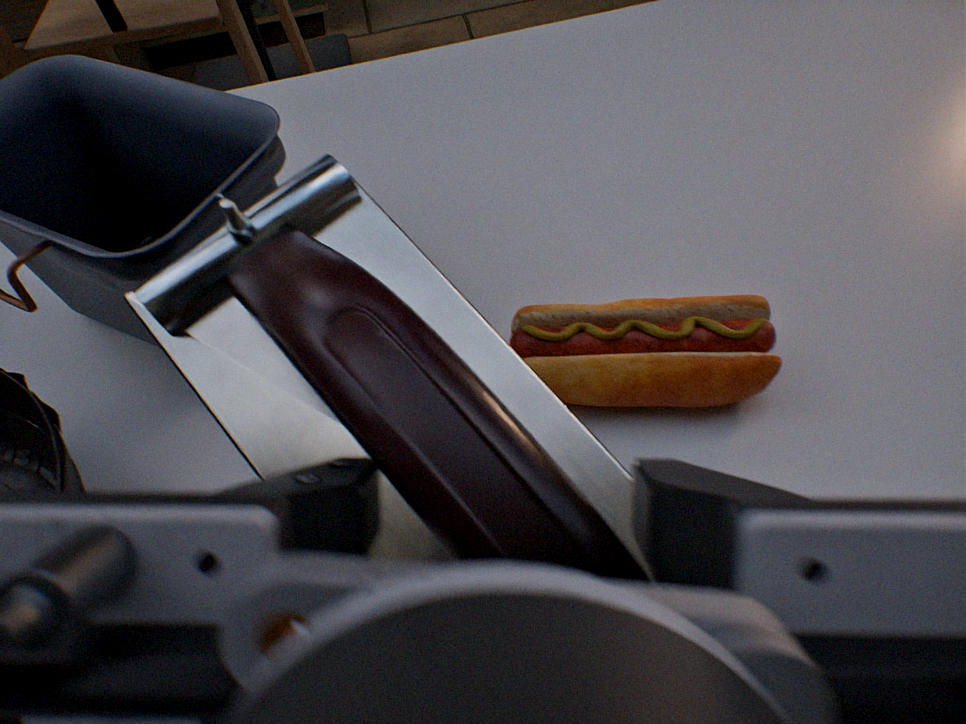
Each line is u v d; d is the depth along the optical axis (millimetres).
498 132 589
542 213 523
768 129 552
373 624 53
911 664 76
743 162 532
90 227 505
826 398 402
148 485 417
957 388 397
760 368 372
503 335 456
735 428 397
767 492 128
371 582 65
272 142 391
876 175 508
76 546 78
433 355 144
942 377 402
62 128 472
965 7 623
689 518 131
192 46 2183
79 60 452
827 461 379
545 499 133
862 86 572
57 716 77
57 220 484
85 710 78
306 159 596
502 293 479
